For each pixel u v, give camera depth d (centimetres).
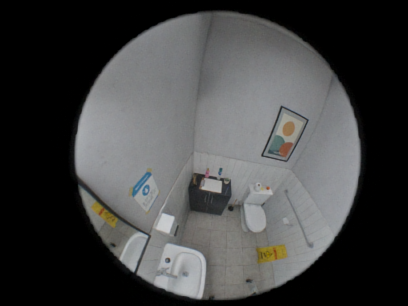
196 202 133.3
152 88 26.7
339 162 49.5
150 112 30.6
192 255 56.2
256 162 124.4
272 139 102.7
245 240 122.6
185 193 111.0
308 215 71.3
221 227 140.8
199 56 54.7
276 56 53.2
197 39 38.6
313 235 52.6
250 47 52.7
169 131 50.9
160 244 44.7
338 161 50.8
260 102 82.9
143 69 18.4
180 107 56.9
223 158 123.7
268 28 36.0
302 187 95.2
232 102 86.3
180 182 85.7
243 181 145.5
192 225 134.9
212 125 101.6
